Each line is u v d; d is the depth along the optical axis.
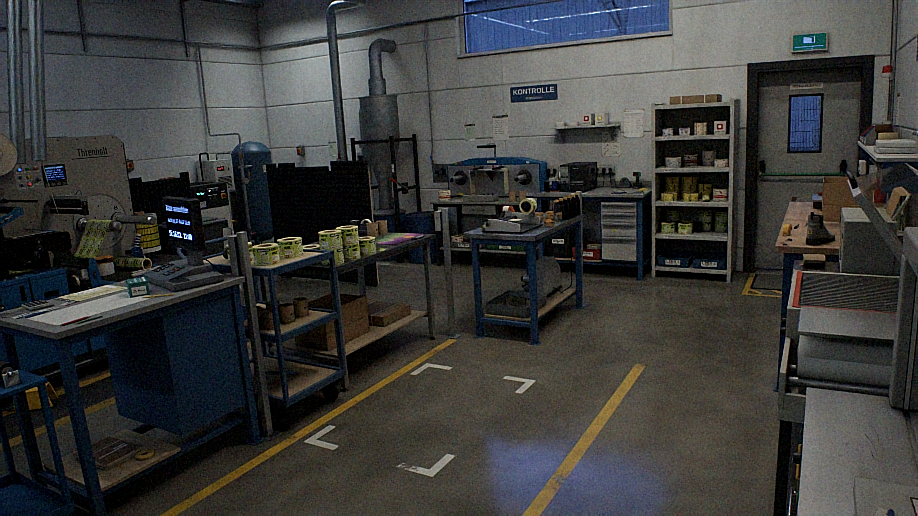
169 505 2.896
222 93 8.741
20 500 2.711
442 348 4.828
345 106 8.713
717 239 6.179
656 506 2.702
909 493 1.057
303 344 4.330
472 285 6.683
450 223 8.252
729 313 5.256
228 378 3.312
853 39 5.678
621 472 2.987
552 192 6.814
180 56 8.120
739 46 6.170
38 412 3.981
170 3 7.938
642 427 3.413
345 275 7.032
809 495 1.433
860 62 5.682
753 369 4.082
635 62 6.698
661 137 6.248
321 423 3.676
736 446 3.147
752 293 5.791
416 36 7.943
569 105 7.152
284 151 9.444
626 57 6.733
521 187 7.374
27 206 4.637
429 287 4.950
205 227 6.142
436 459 3.209
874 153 3.543
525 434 3.417
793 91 6.189
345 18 8.420
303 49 8.879
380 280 7.135
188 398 3.098
